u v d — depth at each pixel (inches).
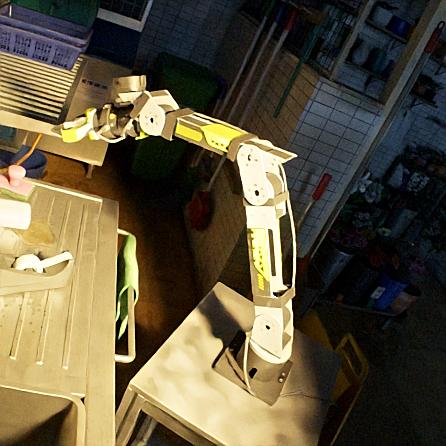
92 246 41.86
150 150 124.83
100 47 99.66
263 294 33.80
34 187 44.72
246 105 98.16
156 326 84.68
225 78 118.42
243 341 39.24
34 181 46.34
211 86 115.84
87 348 31.93
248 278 90.37
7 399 26.99
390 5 130.32
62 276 34.84
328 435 69.25
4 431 28.68
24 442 29.66
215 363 36.54
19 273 32.15
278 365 35.29
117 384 70.13
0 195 42.21
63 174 115.63
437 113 157.89
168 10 124.31
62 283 35.30
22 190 42.84
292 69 80.27
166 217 118.91
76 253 40.00
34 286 33.65
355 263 105.09
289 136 75.06
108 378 30.34
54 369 29.22
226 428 31.50
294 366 40.01
